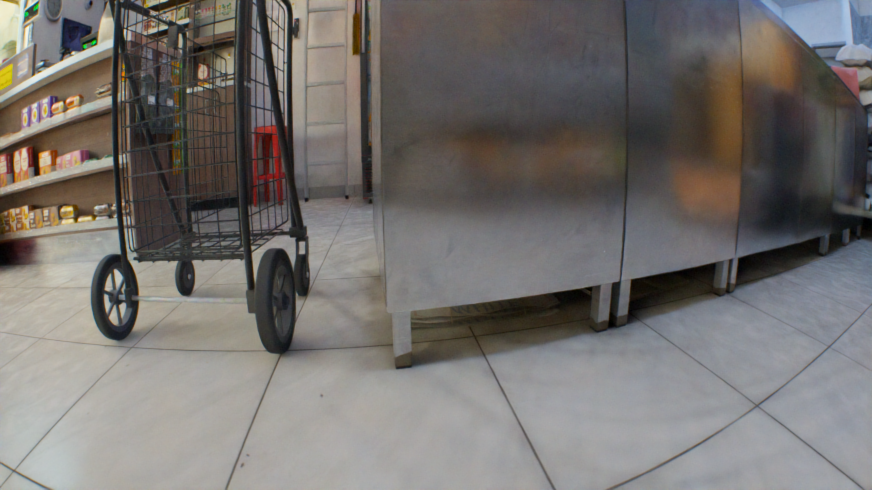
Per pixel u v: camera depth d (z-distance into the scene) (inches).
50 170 47.40
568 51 26.14
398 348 27.02
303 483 16.55
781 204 37.20
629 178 29.08
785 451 13.54
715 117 31.07
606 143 28.08
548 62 25.89
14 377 16.27
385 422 21.61
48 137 49.14
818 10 121.10
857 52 66.45
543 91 26.13
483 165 25.93
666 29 28.02
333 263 53.39
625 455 17.45
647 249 30.80
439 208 25.67
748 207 34.68
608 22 26.51
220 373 25.04
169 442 17.12
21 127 43.40
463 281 26.88
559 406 22.37
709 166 31.67
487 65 24.89
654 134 29.15
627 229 29.80
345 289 43.34
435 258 26.15
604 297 30.84
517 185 26.76
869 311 23.61
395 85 23.67
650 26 27.54
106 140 53.35
